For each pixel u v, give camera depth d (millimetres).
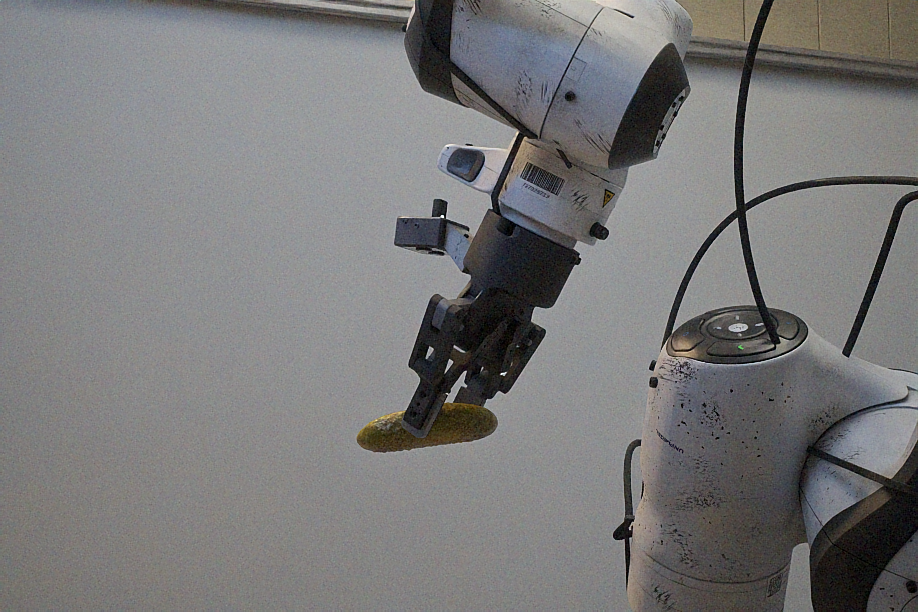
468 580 1324
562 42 772
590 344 1399
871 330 1531
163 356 1238
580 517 1375
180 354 1244
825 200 1526
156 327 1239
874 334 1532
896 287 1550
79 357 1211
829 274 1518
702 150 1473
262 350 1272
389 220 1332
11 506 1177
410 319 1330
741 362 621
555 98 778
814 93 1536
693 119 1473
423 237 942
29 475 1185
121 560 1206
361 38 1341
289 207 1296
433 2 774
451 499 1326
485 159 907
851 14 2139
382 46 1349
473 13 771
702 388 629
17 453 1184
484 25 775
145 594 1211
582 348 1396
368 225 1324
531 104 787
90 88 1239
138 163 1248
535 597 1348
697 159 1470
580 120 779
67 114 1229
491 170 900
